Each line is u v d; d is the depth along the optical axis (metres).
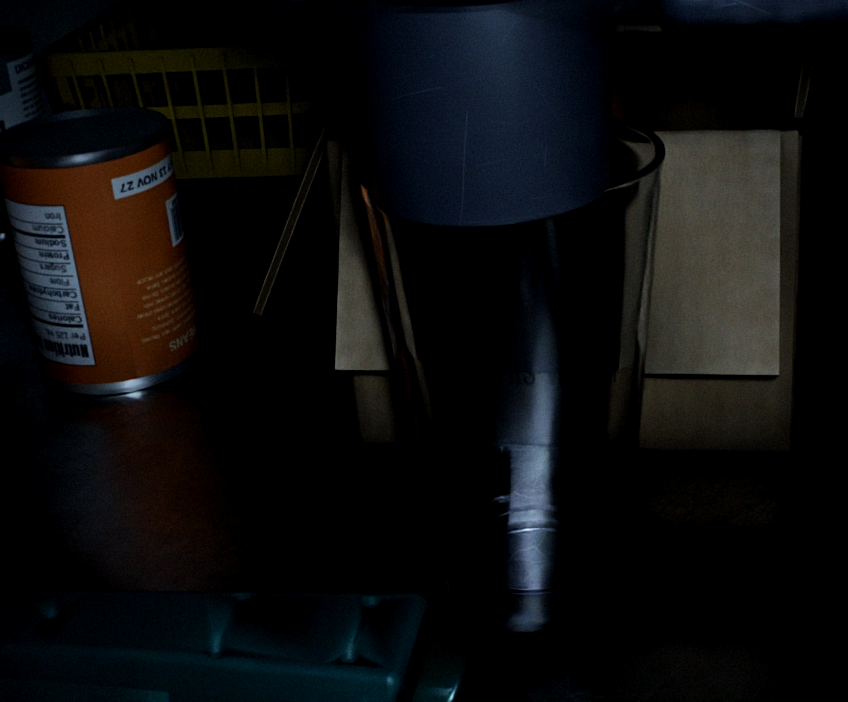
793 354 0.519
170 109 0.884
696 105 0.815
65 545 0.517
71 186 0.588
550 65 0.283
